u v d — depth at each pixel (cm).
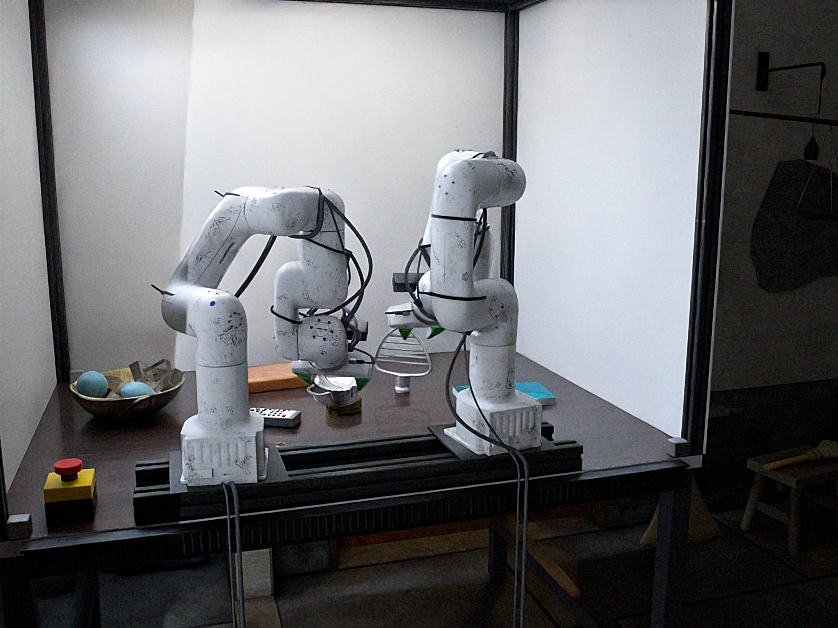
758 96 257.3
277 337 137.0
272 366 194.5
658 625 152.1
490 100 212.7
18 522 111.3
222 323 119.3
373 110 203.9
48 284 185.4
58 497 116.7
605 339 175.9
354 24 198.6
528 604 224.0
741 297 269.2
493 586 233.6
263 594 227.2
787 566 243.5
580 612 182.5
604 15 168.4
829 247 275.9
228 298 120.5
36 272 169.2
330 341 135.6
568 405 173.9
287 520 119.8
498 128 214.7
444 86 208.3
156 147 189.9
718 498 281.6
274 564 237.3
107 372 176.1
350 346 142.7
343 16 197.5
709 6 131.5
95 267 190.6
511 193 129.2
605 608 221.6
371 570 242.9
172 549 115.4
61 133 183.1
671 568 148.7
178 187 193.1
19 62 159.9
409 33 203.1
